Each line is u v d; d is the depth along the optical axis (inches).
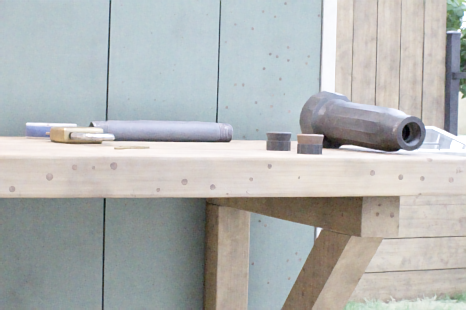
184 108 50.38
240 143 46.82
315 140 38.11
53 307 48.47
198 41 50.47
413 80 240.45
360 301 209.21
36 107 47.75
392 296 211.87
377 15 236.49
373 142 41.03
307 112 44.32
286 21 52.16
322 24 52.86
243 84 51.48
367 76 235.98
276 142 40.26
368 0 235.23
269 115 52.06
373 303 204.49
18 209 47.66
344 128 42.42
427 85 241.68
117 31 48.99
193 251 50.90
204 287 50.96
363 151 42.20
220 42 50.94
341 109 43.07
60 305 48.59
